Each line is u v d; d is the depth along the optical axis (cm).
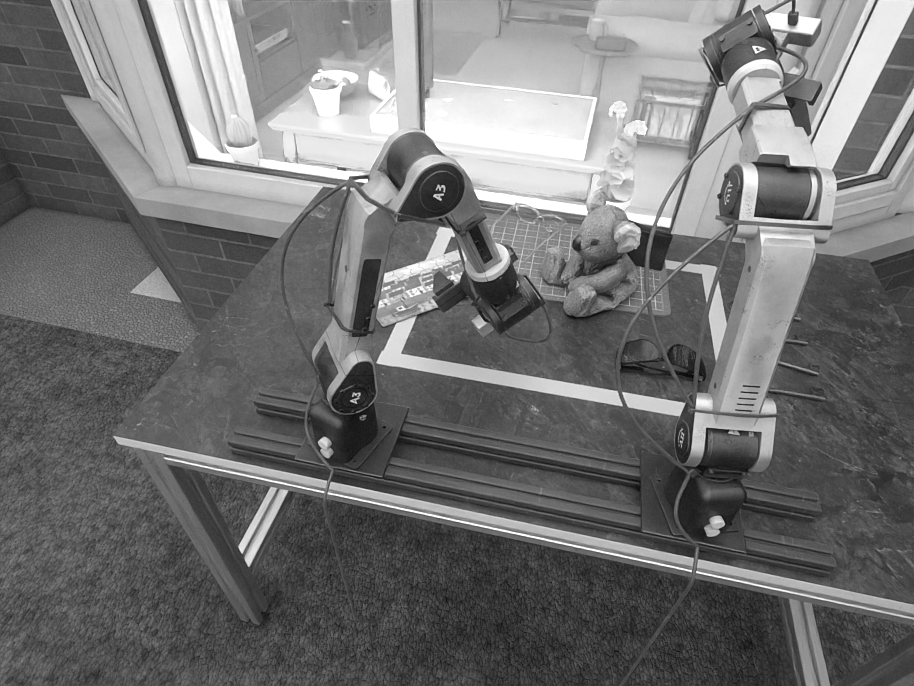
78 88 223.4
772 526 77.2
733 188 58.3
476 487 77.0
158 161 169.6
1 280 232.8
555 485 81.1
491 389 94.2
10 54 220.7
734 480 67.9
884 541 76.1
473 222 64.4
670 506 74.5
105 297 226.6
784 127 59.2
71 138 241.1
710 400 64.5
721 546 71.0
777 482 82.4
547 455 81.1
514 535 81.5
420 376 96.0
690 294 114.5
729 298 113.9
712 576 77.4
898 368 100.5
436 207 58.0
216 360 97.5
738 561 73.5
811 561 70.6
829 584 71.6
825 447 87.3
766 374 60.9
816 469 84.3
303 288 112.6
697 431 64.5
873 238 163.8
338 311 67.4
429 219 58.7
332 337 70.8
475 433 83.7
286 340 101.6
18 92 231.9
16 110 238.3
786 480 82.7
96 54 198.7
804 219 57.7
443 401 92.0
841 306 113.0
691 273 119.9
